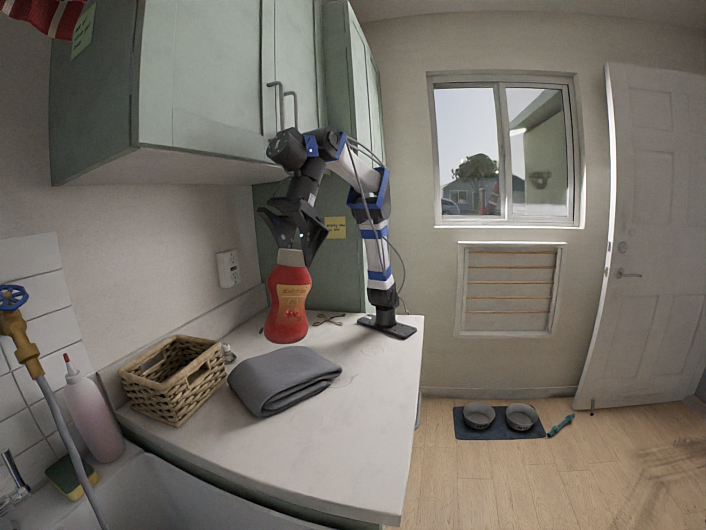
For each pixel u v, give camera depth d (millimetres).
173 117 311
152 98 273
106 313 480
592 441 1069
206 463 373
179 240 698
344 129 883
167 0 254
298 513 337
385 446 408
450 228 1492
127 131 267
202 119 364
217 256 842
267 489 340
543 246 1314
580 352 1395
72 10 189
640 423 1055
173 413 432
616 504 704
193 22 313
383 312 833
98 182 429
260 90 512
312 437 437
